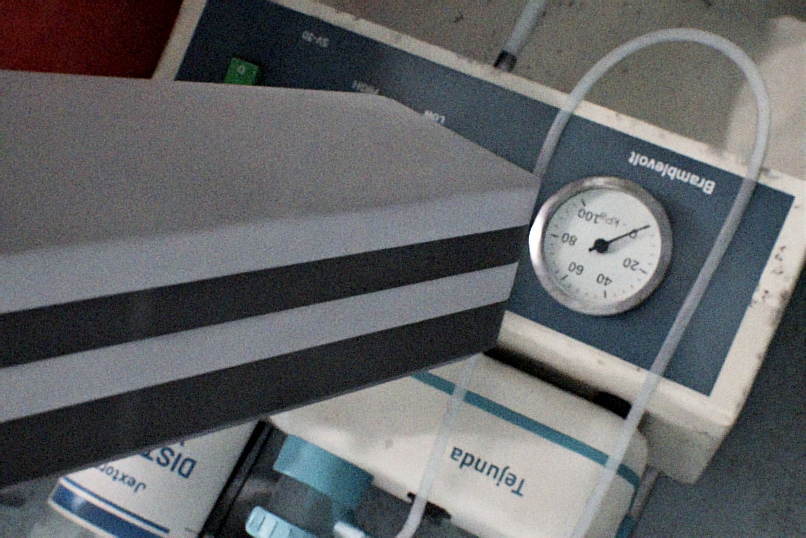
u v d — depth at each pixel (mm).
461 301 78
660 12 617
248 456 780
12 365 53
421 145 81
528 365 582
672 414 532
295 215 63
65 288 54
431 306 75
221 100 81
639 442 544
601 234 514
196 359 62
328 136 78
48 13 575
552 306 525
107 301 56
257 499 769
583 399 550
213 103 80
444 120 546
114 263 55
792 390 740
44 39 580
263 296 63
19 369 54
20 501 732
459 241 75
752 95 594
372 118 85
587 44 618
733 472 729
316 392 71
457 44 629
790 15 605
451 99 546
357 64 560
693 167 513
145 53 669
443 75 548
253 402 67
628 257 510
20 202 56
